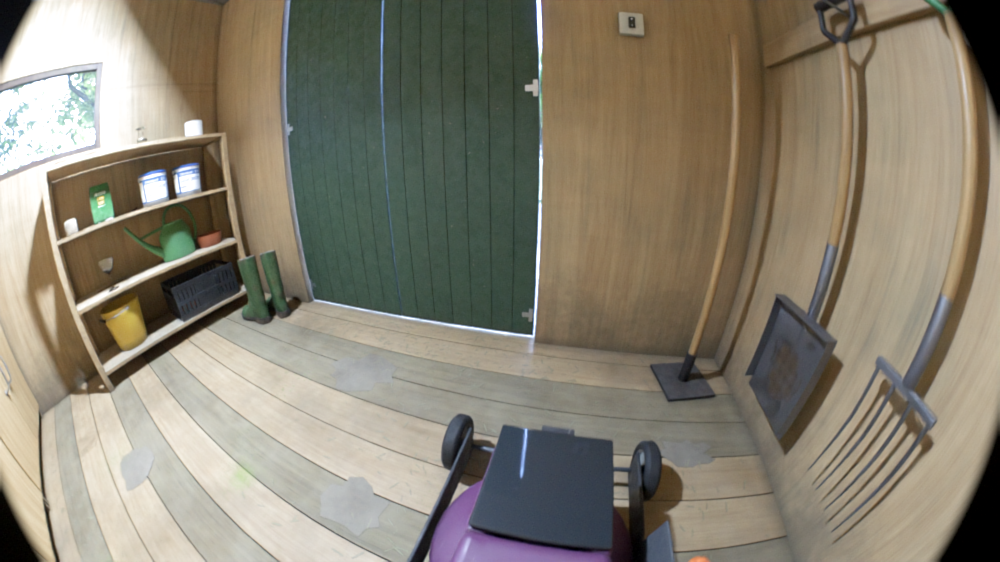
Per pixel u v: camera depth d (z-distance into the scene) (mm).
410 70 974
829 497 246
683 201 860
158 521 295
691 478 565
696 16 607
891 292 225
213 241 1290
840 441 283
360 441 737
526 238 1100
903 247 194
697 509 479
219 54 1134
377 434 768
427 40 912
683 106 749
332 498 553
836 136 351
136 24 494
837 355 363
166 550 240
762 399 556
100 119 539
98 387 580
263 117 1203
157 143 796
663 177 855
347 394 920
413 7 867
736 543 359
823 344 371
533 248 1106
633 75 762
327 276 1474
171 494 389
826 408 359
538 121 934
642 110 798
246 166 1357
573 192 963
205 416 695
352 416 825
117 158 668
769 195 686
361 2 894
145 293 1010
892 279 223
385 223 1249
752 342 748
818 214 460
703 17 599
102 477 274
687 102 739
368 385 964
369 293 1422
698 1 579
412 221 1208
